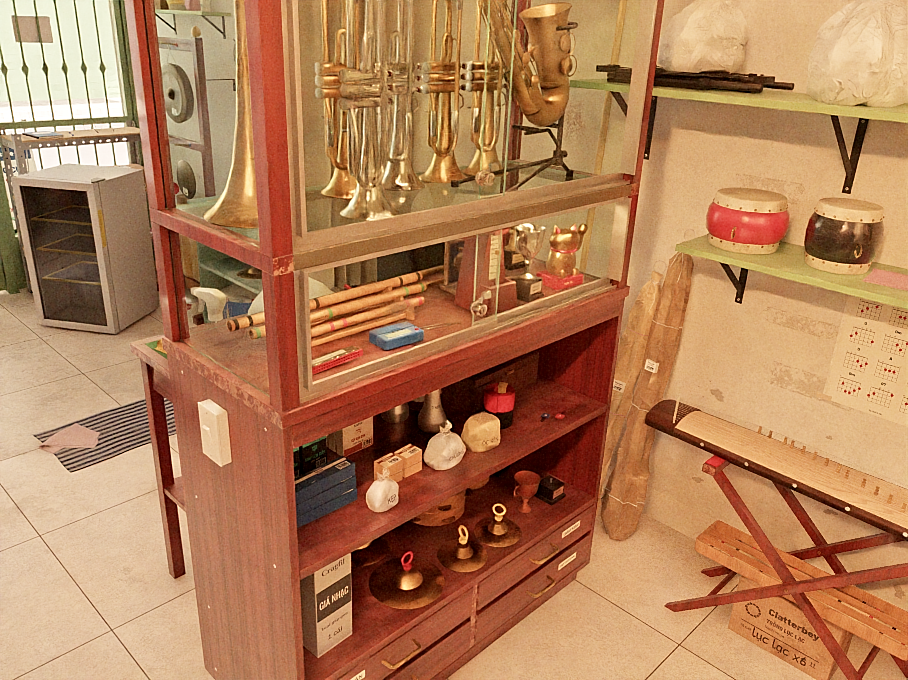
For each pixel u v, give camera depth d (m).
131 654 2.150
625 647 2.250
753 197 2.080
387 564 2.033
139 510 2.767
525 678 2.128
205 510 1.739
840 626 2.080
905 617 2.092
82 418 3.360
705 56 2.031
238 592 1.722
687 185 2.416
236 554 1.675
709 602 2.288
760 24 2.137
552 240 2.033
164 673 2.093
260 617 1.668
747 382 2.440
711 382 2.533
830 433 2.290
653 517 2.846
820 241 1.949
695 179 2.391
